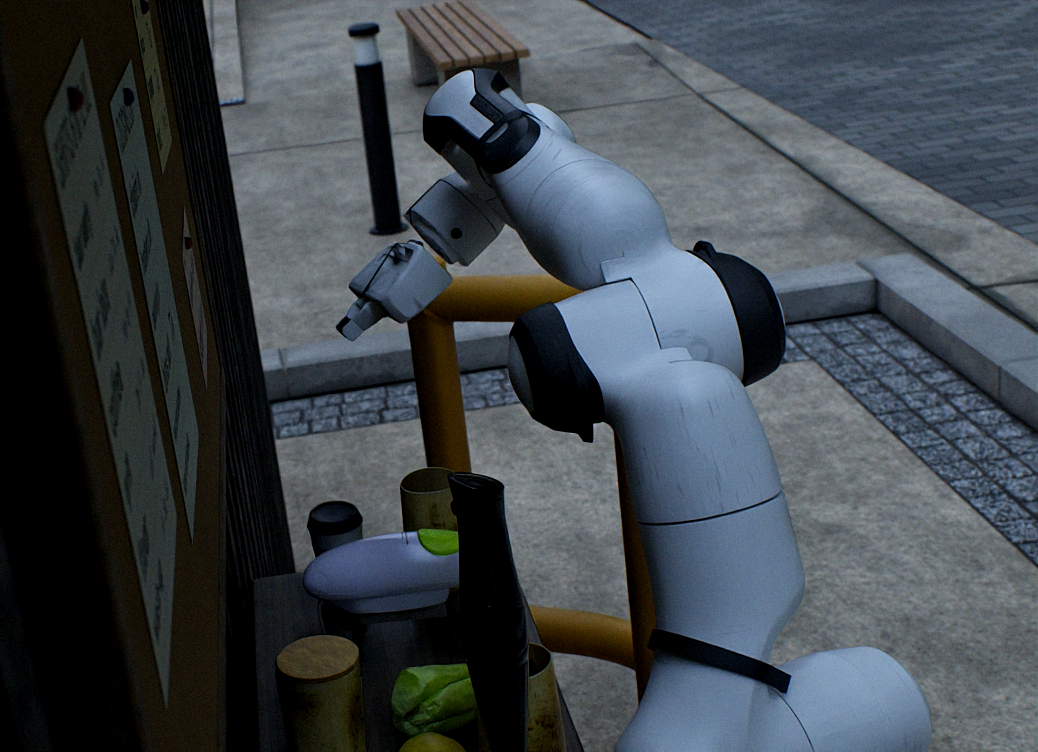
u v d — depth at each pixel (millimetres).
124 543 715
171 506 942
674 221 6376
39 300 594
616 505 4087
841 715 1168
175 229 1335
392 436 4730
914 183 6368
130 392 820
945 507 3831
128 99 1039
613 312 1226
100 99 901
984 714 3052
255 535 2247
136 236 979
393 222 6827
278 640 1794
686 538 1151
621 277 1256
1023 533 3659
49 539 633
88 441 631
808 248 5806
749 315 1216
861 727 1169
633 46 10094
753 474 1146
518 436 4592
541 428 4622
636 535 2088
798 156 7016
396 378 5118
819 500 3954
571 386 1214
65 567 635
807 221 6112
